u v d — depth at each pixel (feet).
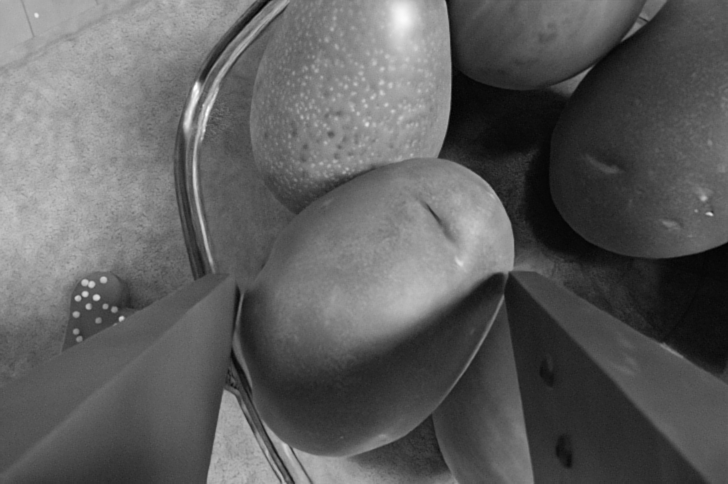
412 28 0.511
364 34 0.503
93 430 0.251
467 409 0.537
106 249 0.839
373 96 0.525
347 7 0.500
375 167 0.563
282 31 0.548
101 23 0.882
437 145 0.609
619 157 0.541
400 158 0.569
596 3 0.511
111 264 0.834
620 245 0.598
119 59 0.871
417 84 0.535
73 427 0.234
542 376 0.357
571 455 0.318
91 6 0.895
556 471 0.346
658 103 0.513
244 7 0.853
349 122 0.534
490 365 0.535
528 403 0.414
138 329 0.340
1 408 0.240
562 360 0.332
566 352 0.325
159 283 0.823
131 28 0.874
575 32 0.528
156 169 0.843
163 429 0.330
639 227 0.561
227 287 0.462
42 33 0.894
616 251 0.621
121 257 0.834
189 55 0.856
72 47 0.884
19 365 0.837
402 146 0.561
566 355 0.325
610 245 0.610
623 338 0.313
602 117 0.558
